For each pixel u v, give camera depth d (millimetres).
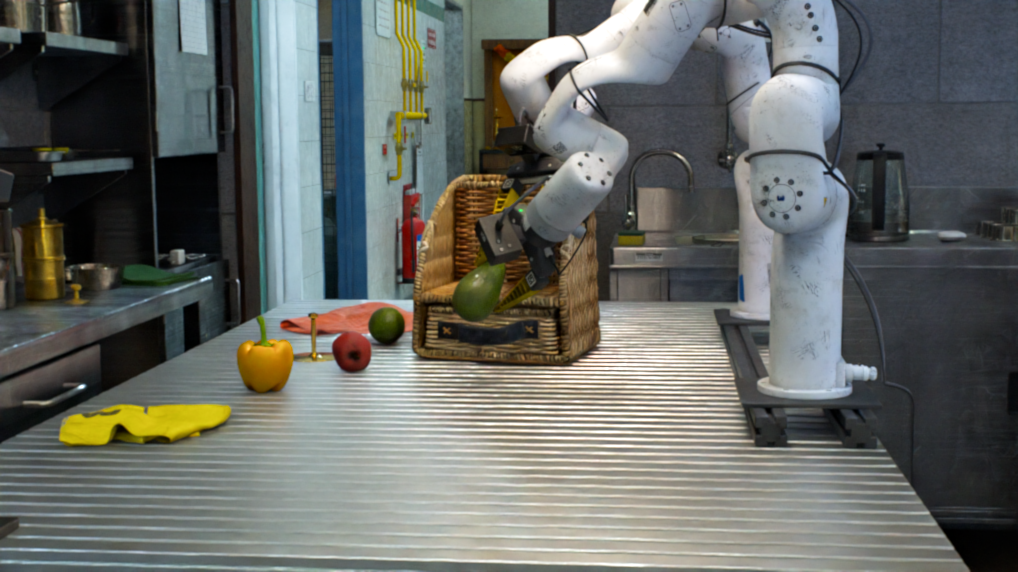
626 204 3703
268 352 2082
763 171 1734
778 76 1732
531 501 1495
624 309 3008
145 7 3431
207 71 3847
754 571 1269
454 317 2363
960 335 3448
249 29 4117
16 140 3311
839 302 1817
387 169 7897
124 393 2115
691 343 2543
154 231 3498
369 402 2031
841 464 1645
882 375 1850
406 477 1601
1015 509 3480
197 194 4021
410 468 1642
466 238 2520
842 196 1799
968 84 3802
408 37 8384
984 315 3435
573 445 1756
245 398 2069
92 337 2279
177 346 3615
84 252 3523
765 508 1461
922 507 1461
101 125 3478
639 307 3038
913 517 1424
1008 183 3822
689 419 1898
